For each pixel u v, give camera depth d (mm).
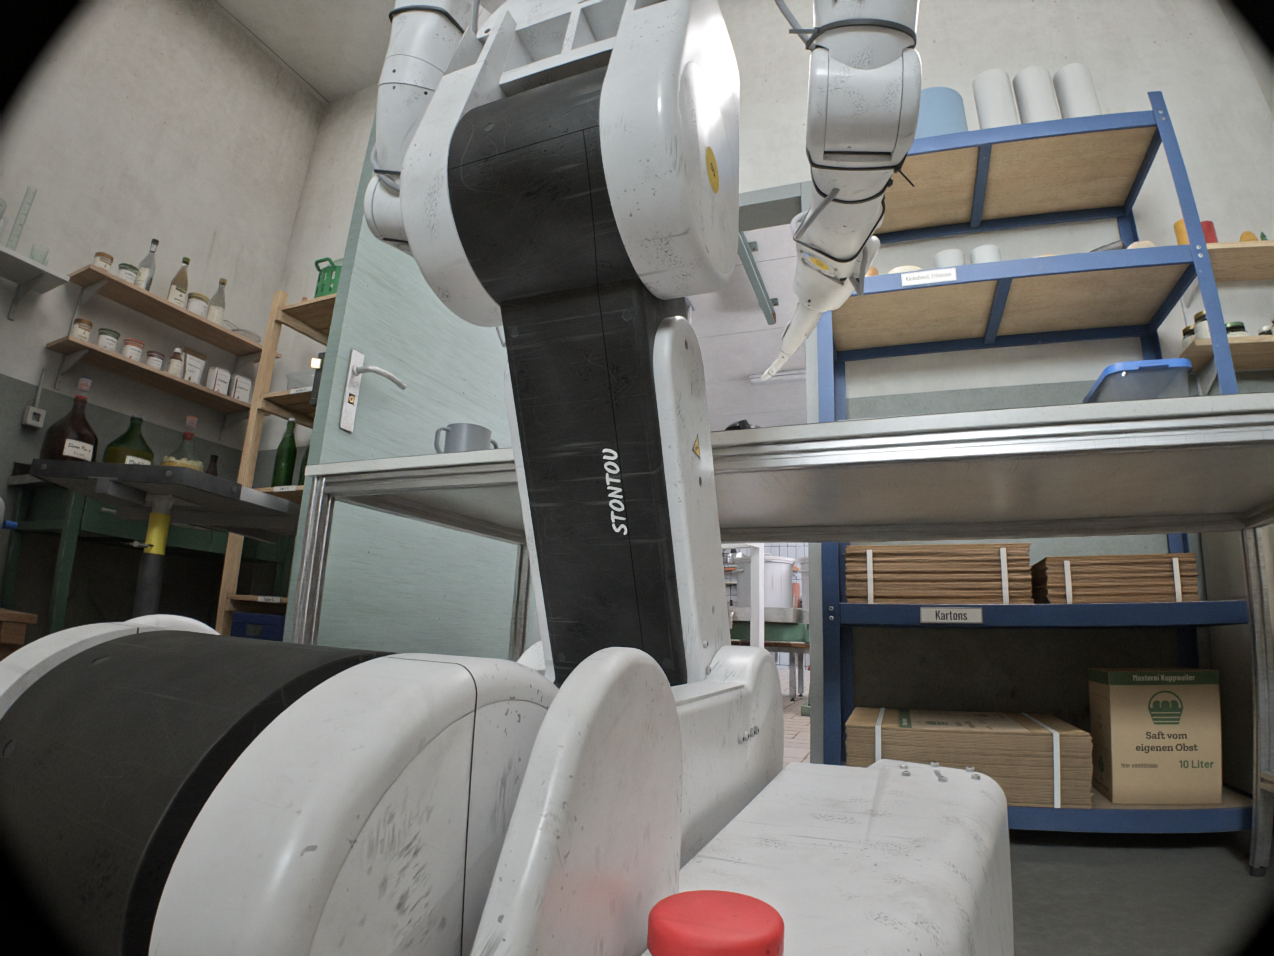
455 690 161
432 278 438
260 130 3189
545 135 377
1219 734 1247
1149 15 2020
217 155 2956
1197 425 684
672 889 218
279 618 2224
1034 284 1661
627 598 460
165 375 2532
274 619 2231
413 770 143
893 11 485
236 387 2940
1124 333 1834
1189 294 1766
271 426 3099
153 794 134
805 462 848
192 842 122
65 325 2313
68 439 2109
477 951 134
